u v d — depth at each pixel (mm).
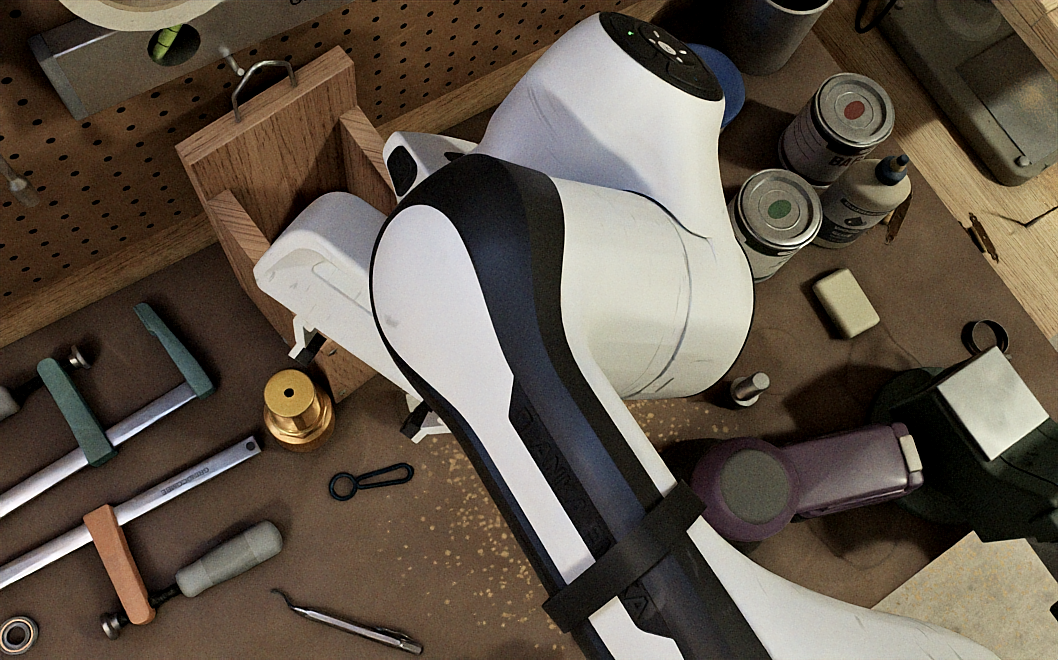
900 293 1014
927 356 996
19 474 834
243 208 741
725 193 1021
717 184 422
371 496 872
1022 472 831
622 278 365
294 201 796
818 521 925
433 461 889
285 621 829
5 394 828
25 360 865
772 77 1075
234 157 668
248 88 716
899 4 1306
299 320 585
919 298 1016
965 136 1298
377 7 719
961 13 1298
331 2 629
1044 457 836
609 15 425
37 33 547
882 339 995
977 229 1262
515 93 450
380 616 841
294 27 682
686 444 895
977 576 1869
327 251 523
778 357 972
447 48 835
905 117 1303
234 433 871
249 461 866
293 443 819
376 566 853
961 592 1854
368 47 761
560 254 343
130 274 879
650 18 1042
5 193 661
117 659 801
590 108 414
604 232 366
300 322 586
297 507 859
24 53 555
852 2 1350
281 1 604
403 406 875
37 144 634
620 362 381
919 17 1313
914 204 1051
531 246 333
